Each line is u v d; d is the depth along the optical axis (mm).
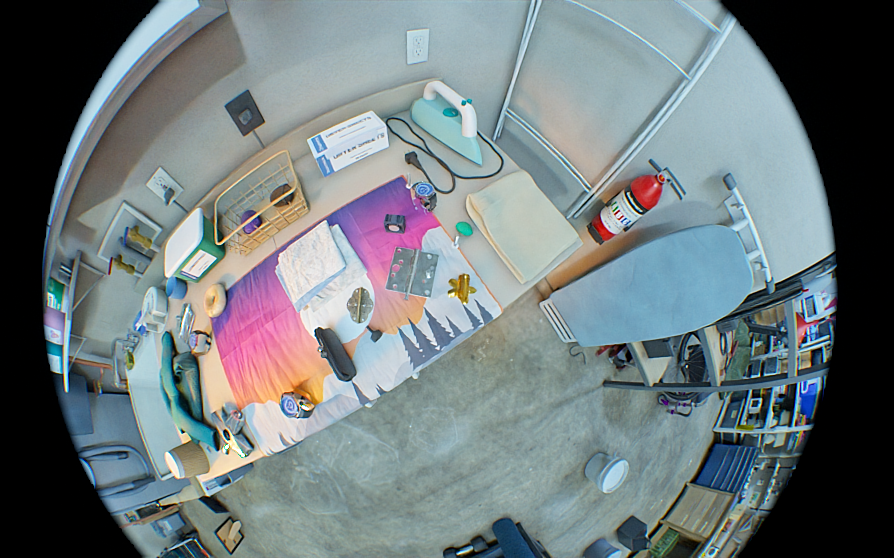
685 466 1014
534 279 462
